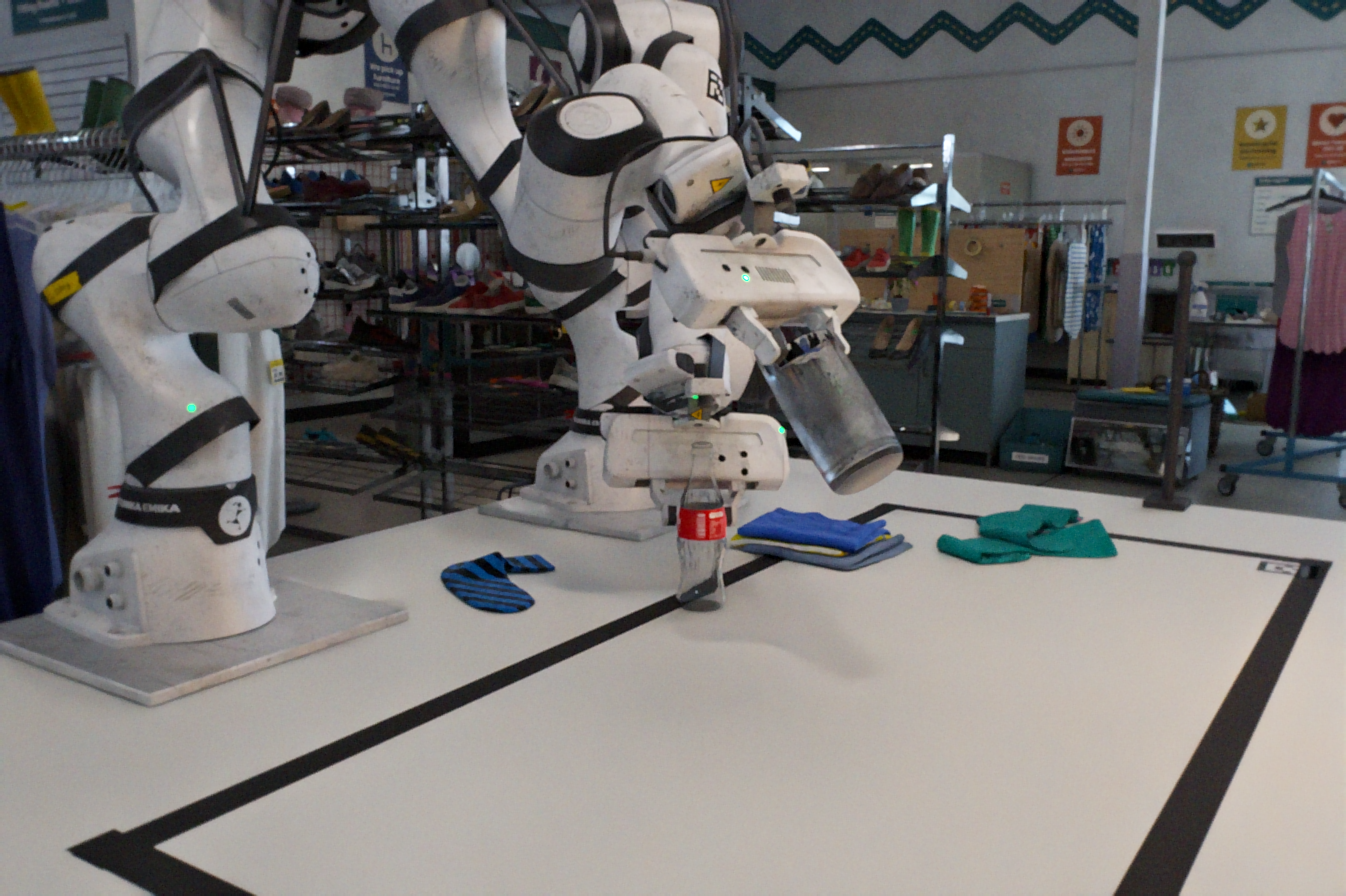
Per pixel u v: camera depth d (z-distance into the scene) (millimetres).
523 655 1070
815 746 877
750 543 1455
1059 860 714
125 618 1074
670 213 953
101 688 971
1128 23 11002
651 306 1318
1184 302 1706
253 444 2134
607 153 935
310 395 8164
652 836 738
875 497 1805
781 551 1421
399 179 8653
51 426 1968
